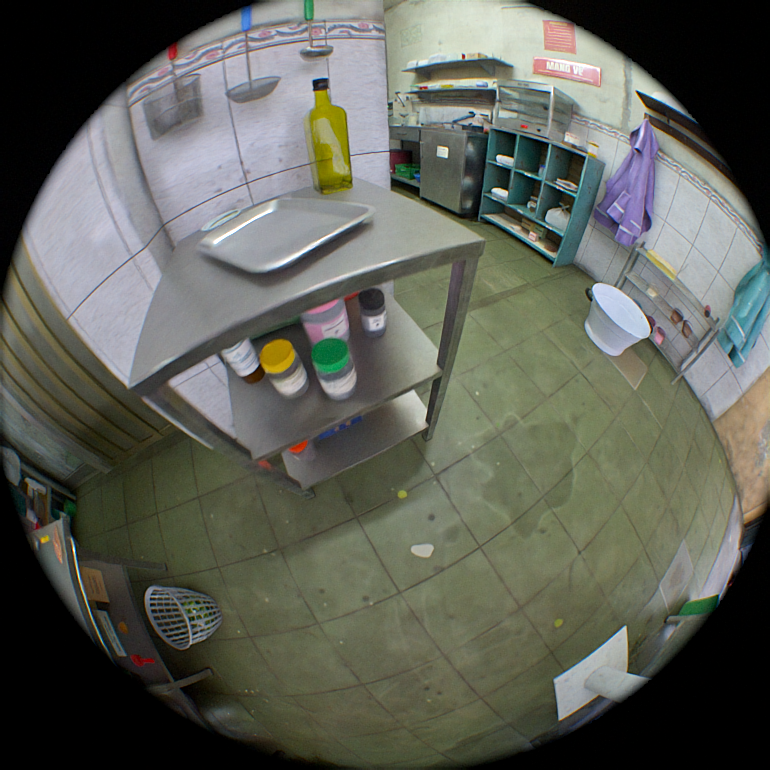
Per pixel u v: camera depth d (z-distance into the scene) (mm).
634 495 693
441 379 579
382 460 884
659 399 937
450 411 983
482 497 792
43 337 240
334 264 275
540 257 1675
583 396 988
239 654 413
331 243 308
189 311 250
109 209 191
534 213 1570
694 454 701
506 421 947
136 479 776
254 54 157
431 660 463
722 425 655
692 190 379
